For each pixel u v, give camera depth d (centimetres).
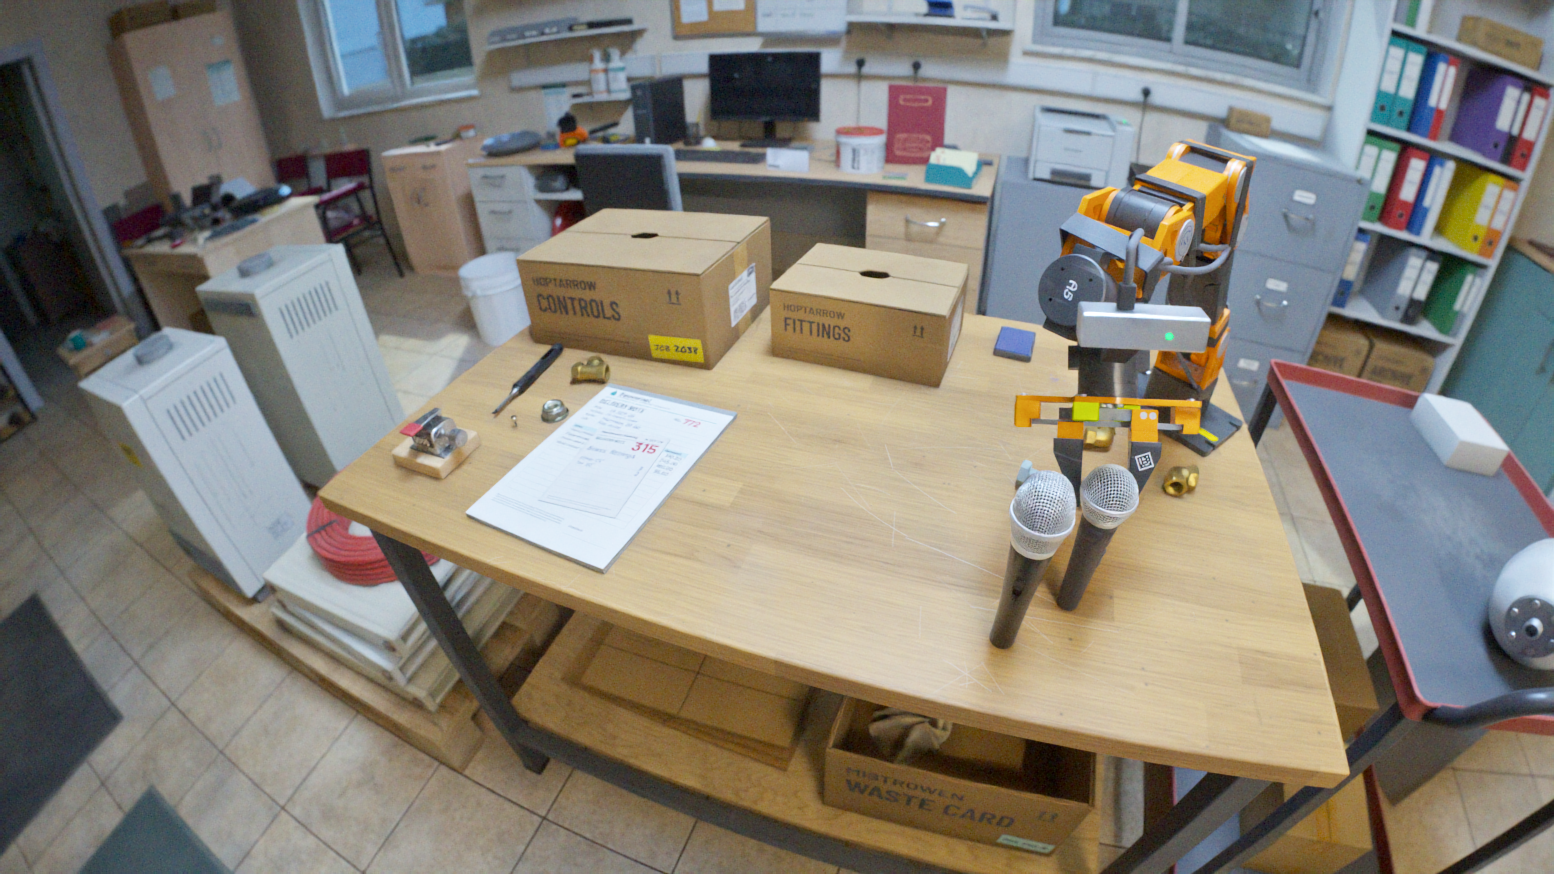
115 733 113.5
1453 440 72.9
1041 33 227.9
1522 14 131.9
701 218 104.8
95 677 125.7
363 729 127.0
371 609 116.3
